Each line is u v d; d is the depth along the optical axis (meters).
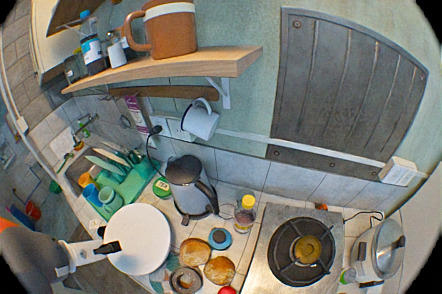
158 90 0.432
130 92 0.493
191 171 0.410
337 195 0.410
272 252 0.313
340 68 0.206
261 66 0.290
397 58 0.103
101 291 0.531
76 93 0.802
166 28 0.150
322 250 0.278
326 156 0.348
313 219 0.363
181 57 0.164
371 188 0.317
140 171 0.610
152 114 0.493
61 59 0.344
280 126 0.359
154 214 0.446
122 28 0.244
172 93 0.418
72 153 0.812
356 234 0.322
